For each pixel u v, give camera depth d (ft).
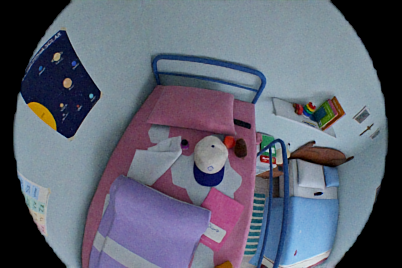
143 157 1.981
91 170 1.612
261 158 3.620
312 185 3.857
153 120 2.171
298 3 0.766
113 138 2.130
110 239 1.092
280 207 4.329
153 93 2.877
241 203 1.676
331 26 0.705
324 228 2.835
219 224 1.480
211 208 1.605
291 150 4.784
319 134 3.287
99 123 1.682
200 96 2.414
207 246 1.298
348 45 0.701
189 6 1.428
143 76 2.594
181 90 2.462
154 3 1.371
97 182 1.771
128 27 1.479
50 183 0.742
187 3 1.376
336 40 0.870
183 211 1.271
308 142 3.897
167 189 1.742
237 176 1.909
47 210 0.541
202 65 2.577
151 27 1.866
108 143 2.004
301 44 1.428
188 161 2.005
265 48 1.823
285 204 1.050
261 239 4.261
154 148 2.087
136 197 1.270
